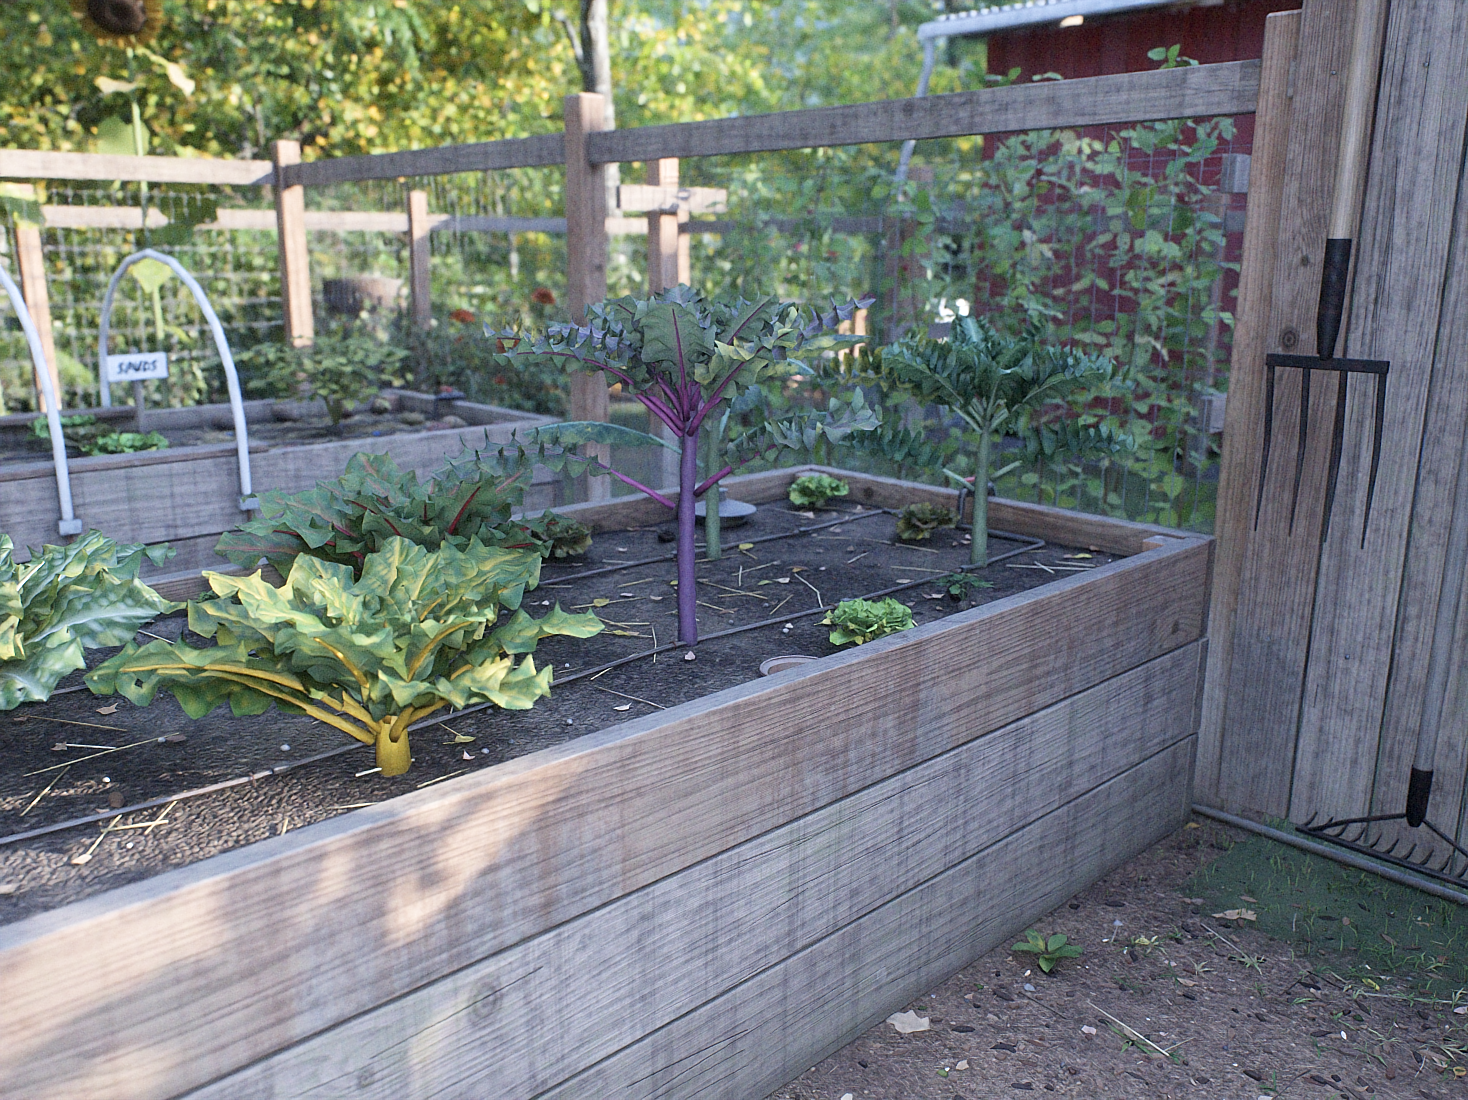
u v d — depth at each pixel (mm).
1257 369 2139
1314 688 2130
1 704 1156
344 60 10722
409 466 3271
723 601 1976
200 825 1211
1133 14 6232
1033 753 1860
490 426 3437
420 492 1918
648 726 1309
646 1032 1379
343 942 1087
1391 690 2036
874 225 6887
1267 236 2091
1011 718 1798
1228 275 5823
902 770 1646
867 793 1586
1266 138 2068
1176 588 2091
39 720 1471
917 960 1740
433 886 1143
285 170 4834
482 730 1452
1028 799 1874
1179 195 3061
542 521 1858
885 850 1637
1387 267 1936
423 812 1121
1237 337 2156
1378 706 2055
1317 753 2144
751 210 4445
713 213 15086
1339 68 1940
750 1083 1526
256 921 1026
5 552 1412
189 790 1291
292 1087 1078
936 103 2556
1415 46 1857
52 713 1494
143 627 1834
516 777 1188
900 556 2269
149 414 3707
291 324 4971
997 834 1829
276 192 4875
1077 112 2327
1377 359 1968
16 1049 911
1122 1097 1558
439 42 11087
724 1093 1495
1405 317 1928
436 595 1262
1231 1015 1729
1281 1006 1750
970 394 2073
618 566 2151
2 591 1291
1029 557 2253
